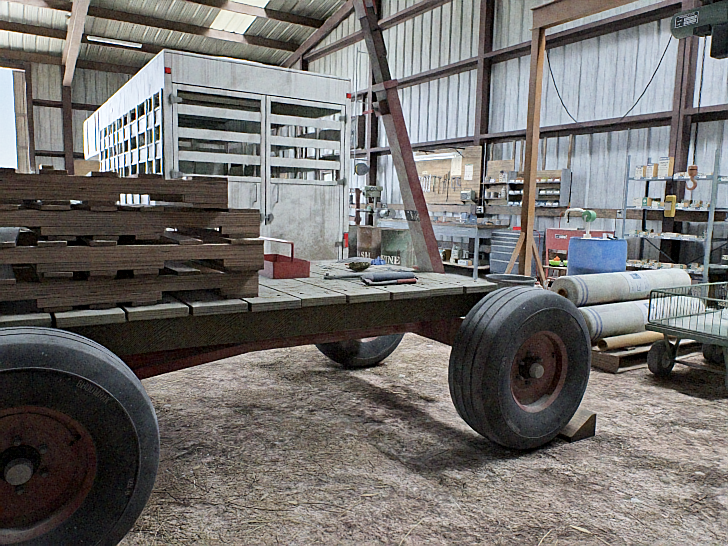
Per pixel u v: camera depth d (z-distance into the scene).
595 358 4.345
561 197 8.529
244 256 2.313
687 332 3.862
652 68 7.635
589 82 8.461
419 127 12.010
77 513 1.736
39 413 1.716
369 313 2.697
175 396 3.499
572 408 2.923
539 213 9.117
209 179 2.244
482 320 2.694
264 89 5.849
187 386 3.691
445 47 11.148
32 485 1.740
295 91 6.031
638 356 4.728
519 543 2.057
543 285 5.557
